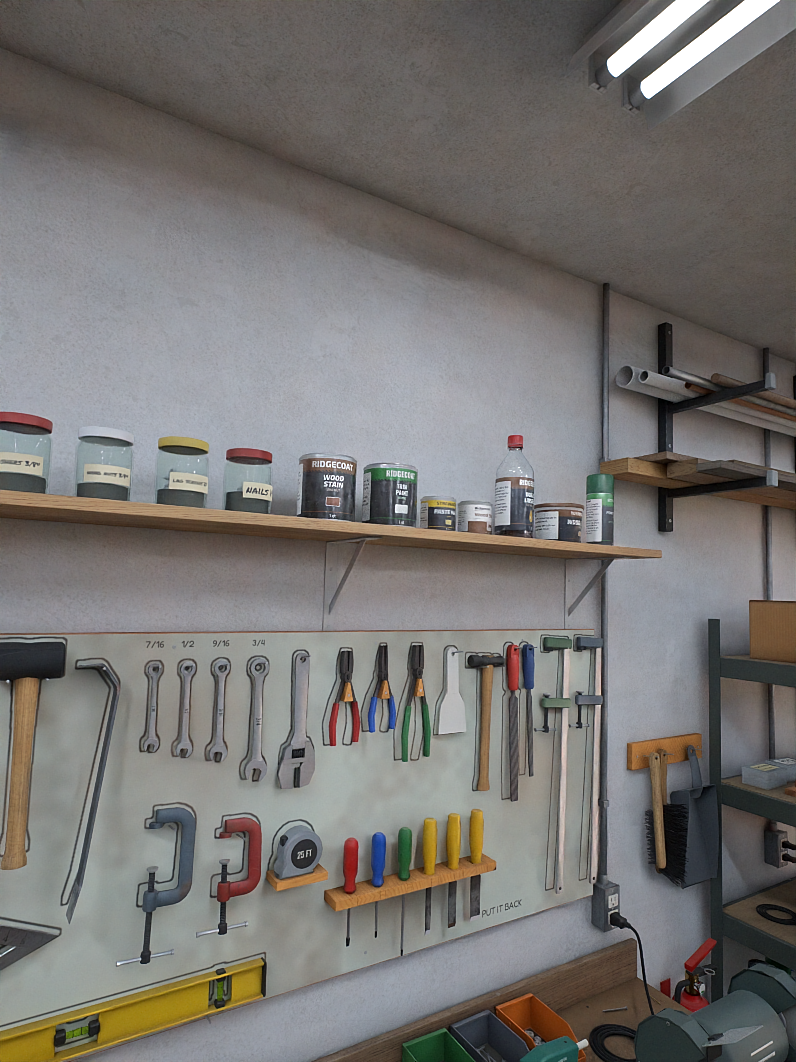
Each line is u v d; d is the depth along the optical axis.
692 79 0.973
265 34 0.994
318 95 1.114
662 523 1.832
